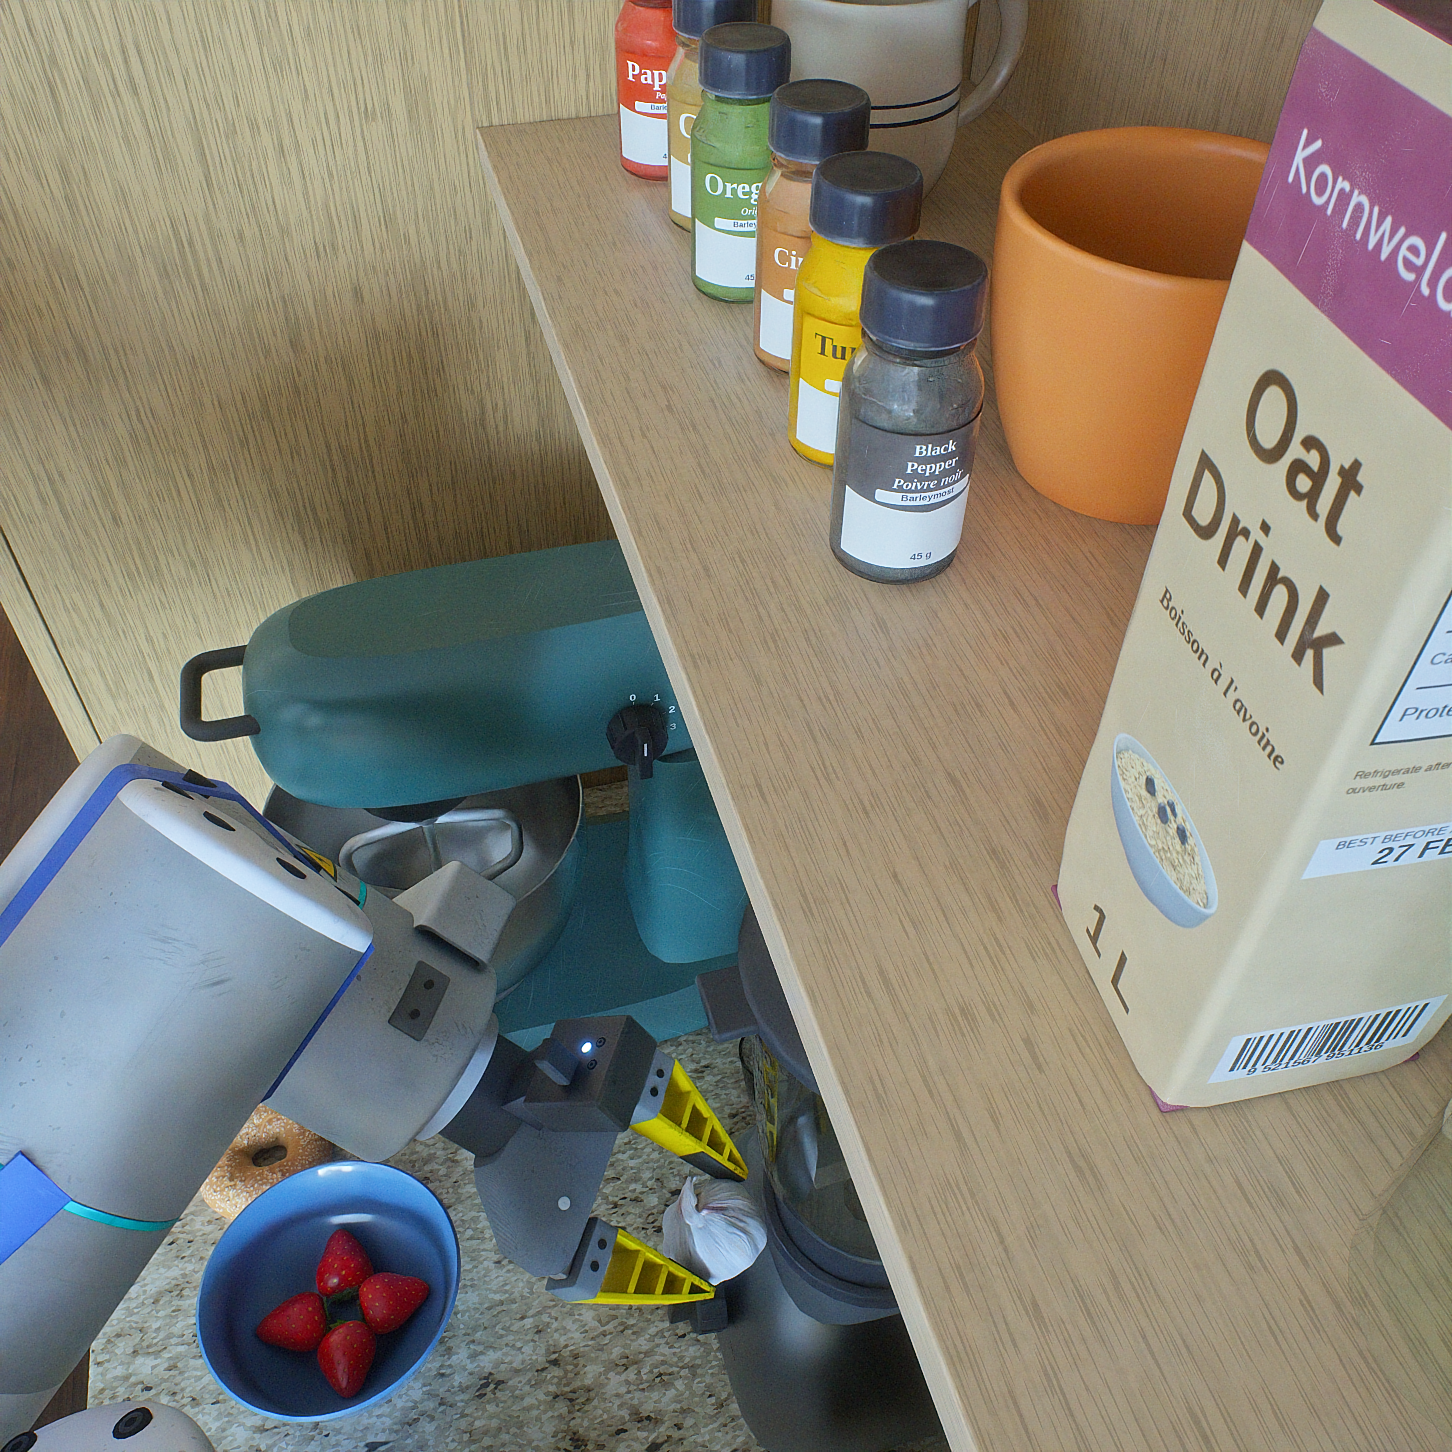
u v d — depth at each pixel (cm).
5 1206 39.3
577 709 75.2
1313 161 20.3
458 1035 54.6
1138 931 30.1
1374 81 18.8
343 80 69.8
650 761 75.1
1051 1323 27.3
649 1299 59.6
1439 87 17.6
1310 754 22.7
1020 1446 25.7
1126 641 28.7
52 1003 40.6
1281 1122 30.6
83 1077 40.2
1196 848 26.9
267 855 43.2
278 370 79.9
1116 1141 30.2
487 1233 85.4
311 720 72.0
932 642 42.2
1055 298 41.0
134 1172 41.2
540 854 97.6
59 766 237.8
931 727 39.5
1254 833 24.8
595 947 96.8
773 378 53.4
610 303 57.7
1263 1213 29.0
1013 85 72.2
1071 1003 32.8
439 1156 89.1
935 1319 27.4
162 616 89.7
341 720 72.1
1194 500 25.0
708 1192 64.2
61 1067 40.1
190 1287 82.8
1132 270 38.9
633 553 45.9
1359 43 19.0
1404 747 22.1
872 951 33.8
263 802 104.1
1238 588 24.0
